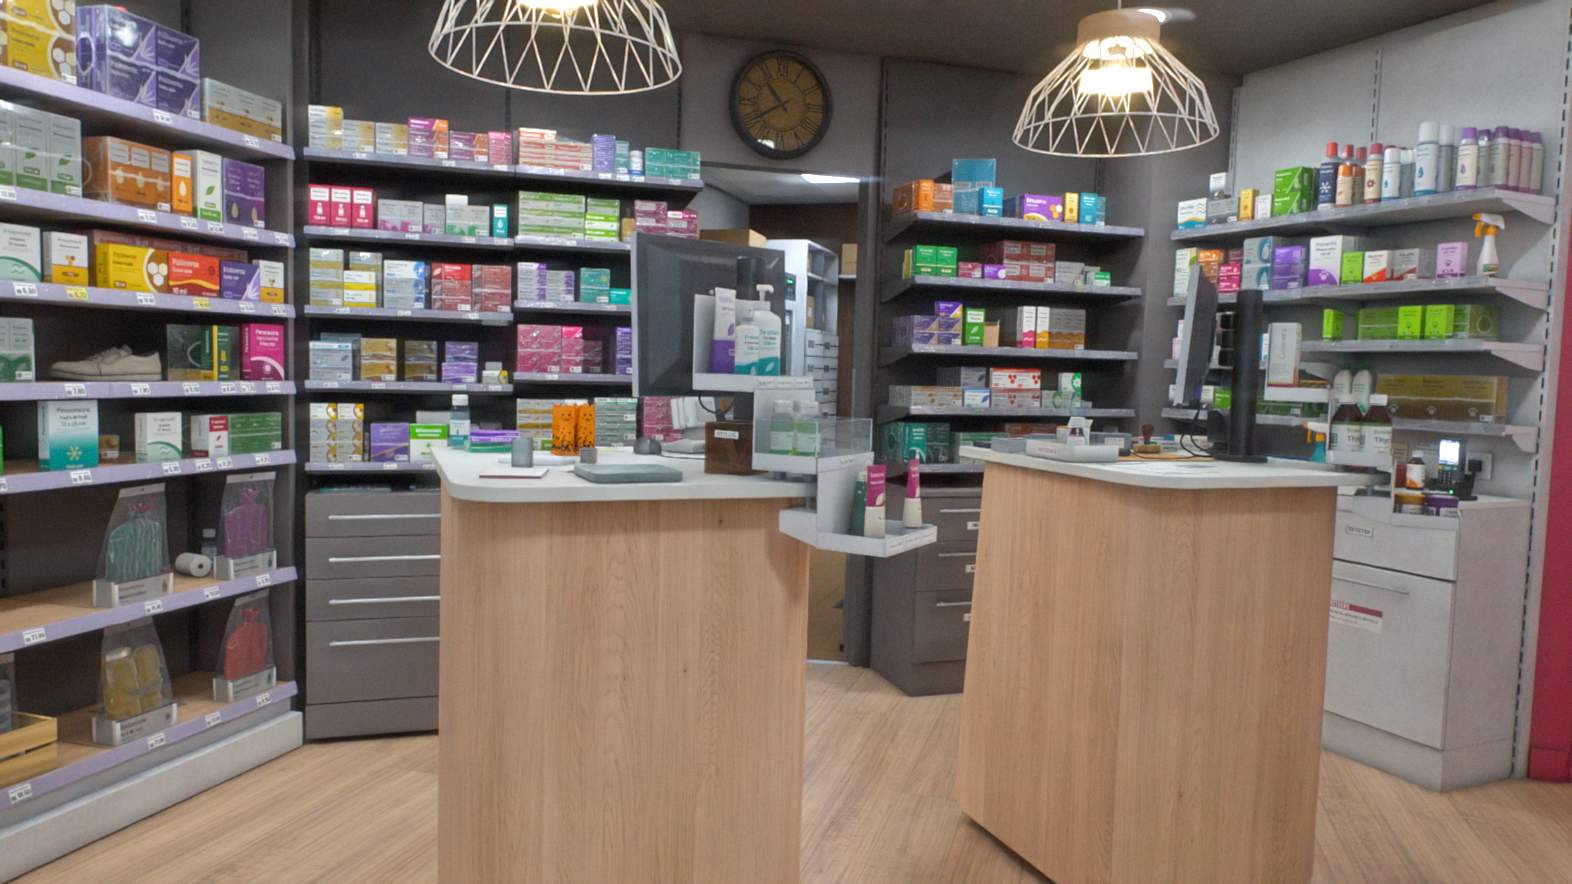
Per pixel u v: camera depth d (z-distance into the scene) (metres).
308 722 3.333
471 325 3.786
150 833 2.705
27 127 2.439
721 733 1.960
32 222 2.797
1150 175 4.252
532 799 1.844
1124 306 4.408
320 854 2.617
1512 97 3.337
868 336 4.300
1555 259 3.223
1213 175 4.063
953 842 2.781
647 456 2.298
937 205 4.051
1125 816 2.346
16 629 2.496
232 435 3.056
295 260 3.528
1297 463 2.603
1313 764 2.514
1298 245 4.051
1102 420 4.505
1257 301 2.581
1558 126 3.213
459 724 1.871
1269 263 3.827
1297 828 2.506
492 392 3.475
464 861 1.872
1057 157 4.477
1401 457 3.674
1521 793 3.223
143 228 2.865
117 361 2.878
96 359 2.849
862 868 2.622
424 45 3.667
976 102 4.341
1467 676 3.220
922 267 3.989
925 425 4.043
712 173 7.182
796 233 8.405
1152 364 4.311
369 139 3.315
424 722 3.443
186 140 2.977
